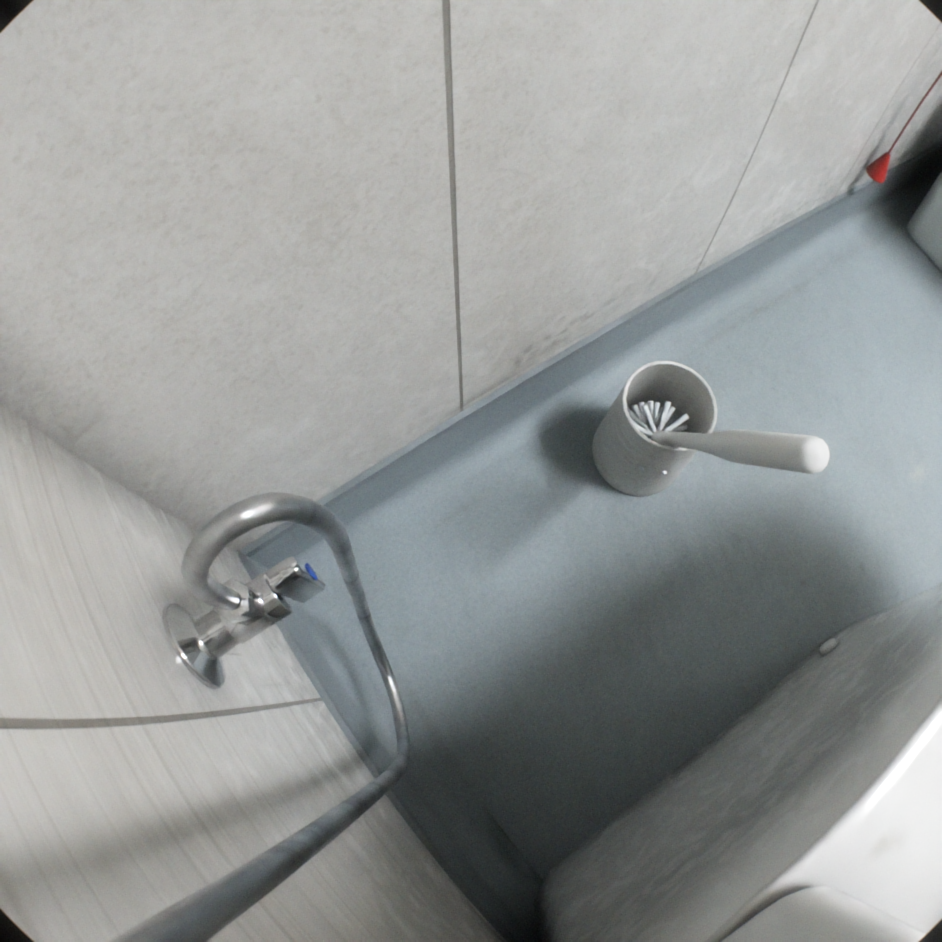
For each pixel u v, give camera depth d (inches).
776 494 25.62
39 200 5.96
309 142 8.42
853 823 6.75
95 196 6.66
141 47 5.12
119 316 8.92
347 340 13.96
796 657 23.28
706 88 12.50
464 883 17.02
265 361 12.70
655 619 23.98
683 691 23.01
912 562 24.44
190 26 5.29
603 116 11.78
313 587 12.26
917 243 30.89
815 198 24.48
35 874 3.47
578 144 12.29
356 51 7.27
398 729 19.16
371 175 9.88
